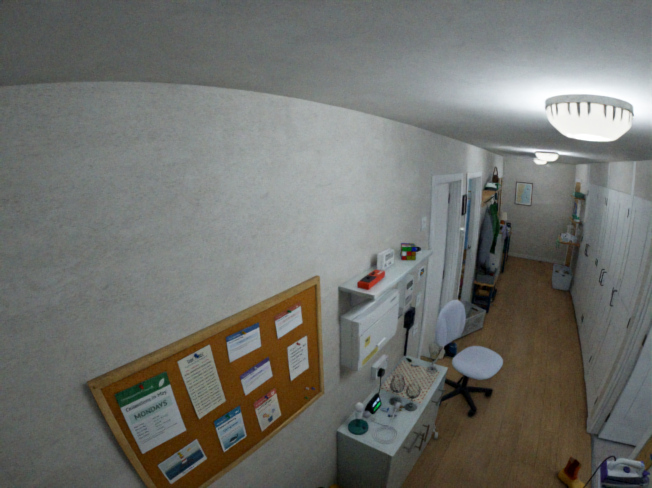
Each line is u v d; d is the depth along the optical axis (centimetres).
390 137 145.6
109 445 54.2
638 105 47.9
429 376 187.8
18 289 38.3
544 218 614.3
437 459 200.1
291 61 53.6
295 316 105.3
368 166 132.3
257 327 91.2
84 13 21.2
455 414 245.7
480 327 386.5
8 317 36.6
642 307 151.0
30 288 40.4
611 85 41.9
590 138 62.5
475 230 388.3
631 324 166.3
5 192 34.5
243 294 86.7
